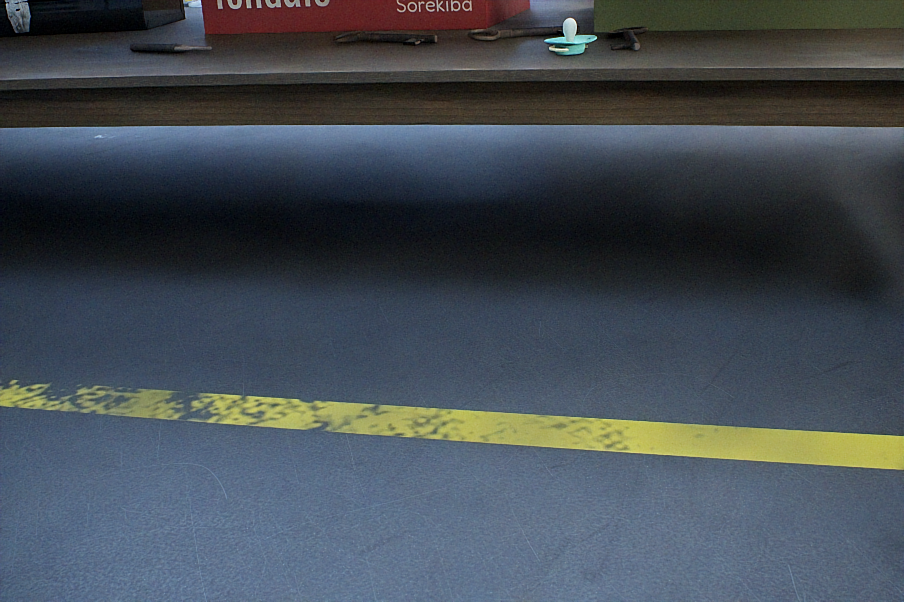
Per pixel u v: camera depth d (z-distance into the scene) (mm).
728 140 1662
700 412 778
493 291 1048
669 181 1431
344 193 1449
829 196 1325
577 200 1358
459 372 867
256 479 715
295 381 865
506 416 786
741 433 743
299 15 1261
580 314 978
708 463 706
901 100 842
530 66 894
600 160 1567
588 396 813
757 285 1029
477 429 769
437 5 1206
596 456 723
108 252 1237
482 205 1356
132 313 1035
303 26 1266
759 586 575
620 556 610
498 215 1308
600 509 659
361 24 1243
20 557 634
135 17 1404
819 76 831
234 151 1755
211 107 985
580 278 1072
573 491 681
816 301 981
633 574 593
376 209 1361
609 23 1115
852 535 617
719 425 757
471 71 894
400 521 657
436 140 1760
